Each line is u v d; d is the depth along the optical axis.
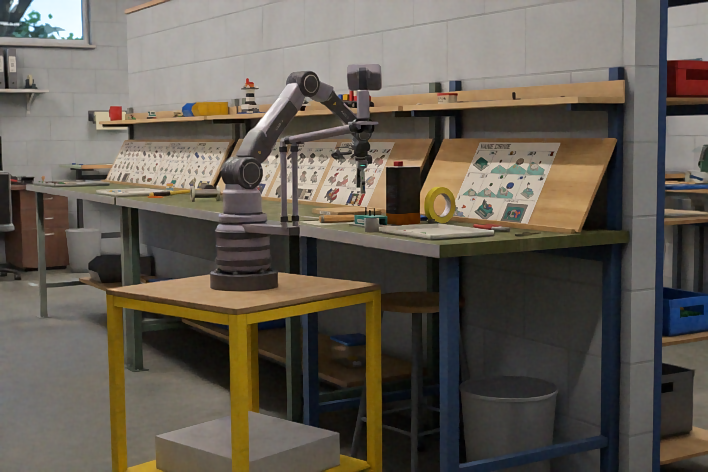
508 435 3.199
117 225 10.294
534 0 3.497
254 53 5.363
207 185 5.249
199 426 3.308
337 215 3.569
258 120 5.368
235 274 3.084
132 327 5.242
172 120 5.817
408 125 4.188
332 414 4.383
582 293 3.379
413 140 4.073
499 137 3.698
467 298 3.914
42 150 9.872
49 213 9.194
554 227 3.154
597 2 3.247
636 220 3.181
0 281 8.552
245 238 3.079
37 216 6.754
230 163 3.114
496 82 3.694
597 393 3.346
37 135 9.839
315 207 4.341
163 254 6.674
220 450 3.053
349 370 4.120
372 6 4.368
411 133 4.172
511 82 3.624
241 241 3.078
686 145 6.553
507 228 3.167
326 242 4.824
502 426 3.198
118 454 3.177
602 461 3.281
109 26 10.103
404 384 4.007
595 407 3.358
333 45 4.665
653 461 3.305
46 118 9.868
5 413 4.454
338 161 4.489
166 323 5.310
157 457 3.209
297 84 3.227
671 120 6.646
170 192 5.213
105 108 10.145
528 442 3.208
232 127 5.579
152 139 6.727
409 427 4.177
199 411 4.453
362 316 4.583
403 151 4.097
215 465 3.027
